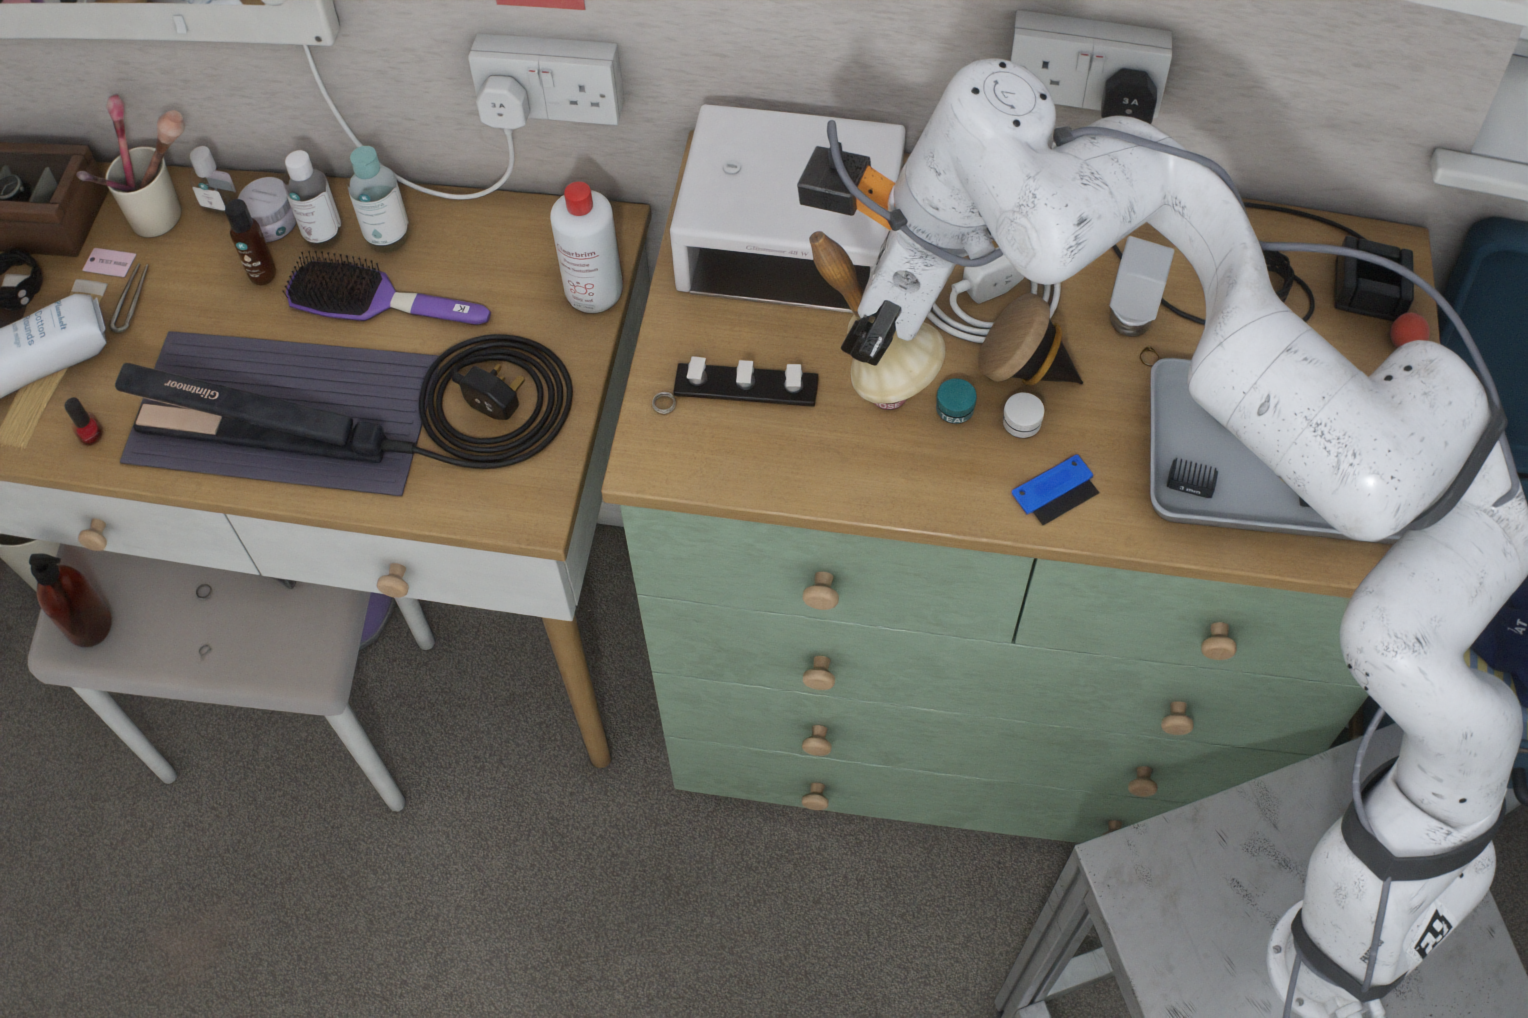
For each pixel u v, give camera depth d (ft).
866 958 7.032
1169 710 5.625
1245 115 5.058
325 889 7.232
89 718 7.663
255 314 5.764
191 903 7.199
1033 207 3.342
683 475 4.890
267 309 5.773
